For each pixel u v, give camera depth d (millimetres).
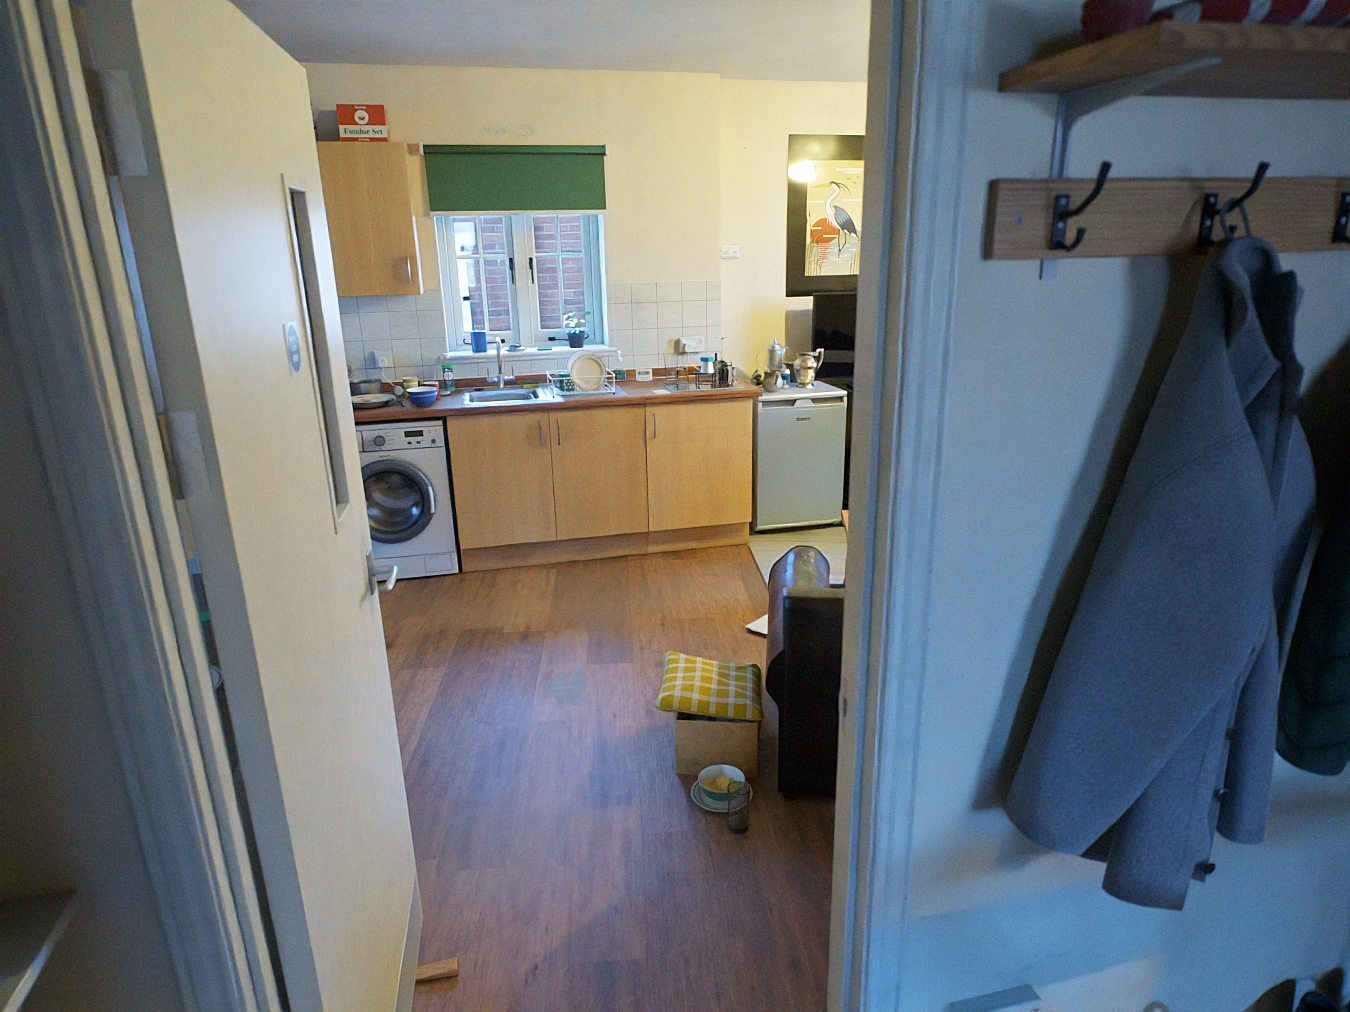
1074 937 1397
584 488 4558
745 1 3297
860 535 1137
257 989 1105
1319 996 1529
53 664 893
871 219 1026
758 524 5036
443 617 4038
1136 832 1133
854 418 1153
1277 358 985
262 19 3408
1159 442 1041
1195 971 1498
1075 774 1133
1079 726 1121
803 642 2450
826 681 2480
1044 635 1196
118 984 1017
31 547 855
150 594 895
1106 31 827
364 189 4142
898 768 1186
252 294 1166
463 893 2305
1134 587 1062
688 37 3851
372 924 1609
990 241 989
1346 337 1169
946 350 1016
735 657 3588
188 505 997
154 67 889
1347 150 1082
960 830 1267
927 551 1097
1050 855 1328
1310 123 1059
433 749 2972
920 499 1067
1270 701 1115
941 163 946
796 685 2495
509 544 4550
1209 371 997
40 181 759
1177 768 1106
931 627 1146
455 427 4304
